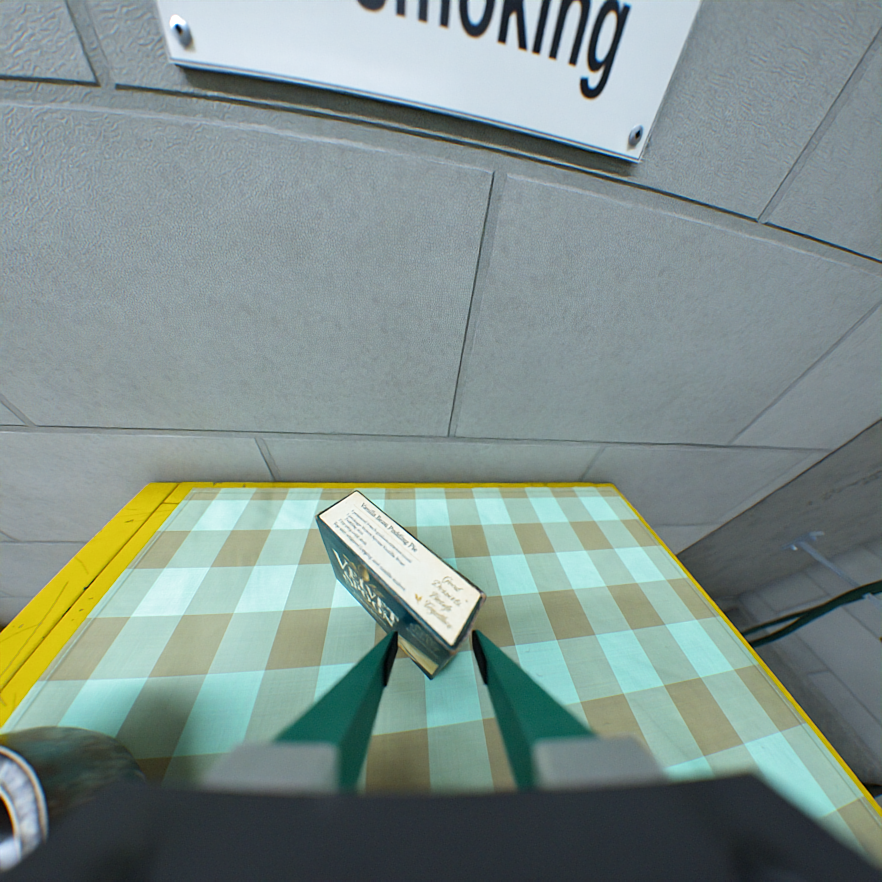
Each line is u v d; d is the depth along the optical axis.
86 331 0.162
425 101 0.113
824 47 0.110
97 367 0.179
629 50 0.107
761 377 0.252
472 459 0.290
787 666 0.854
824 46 0.110
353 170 0.129
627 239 0.162
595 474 0.335
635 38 0.105
